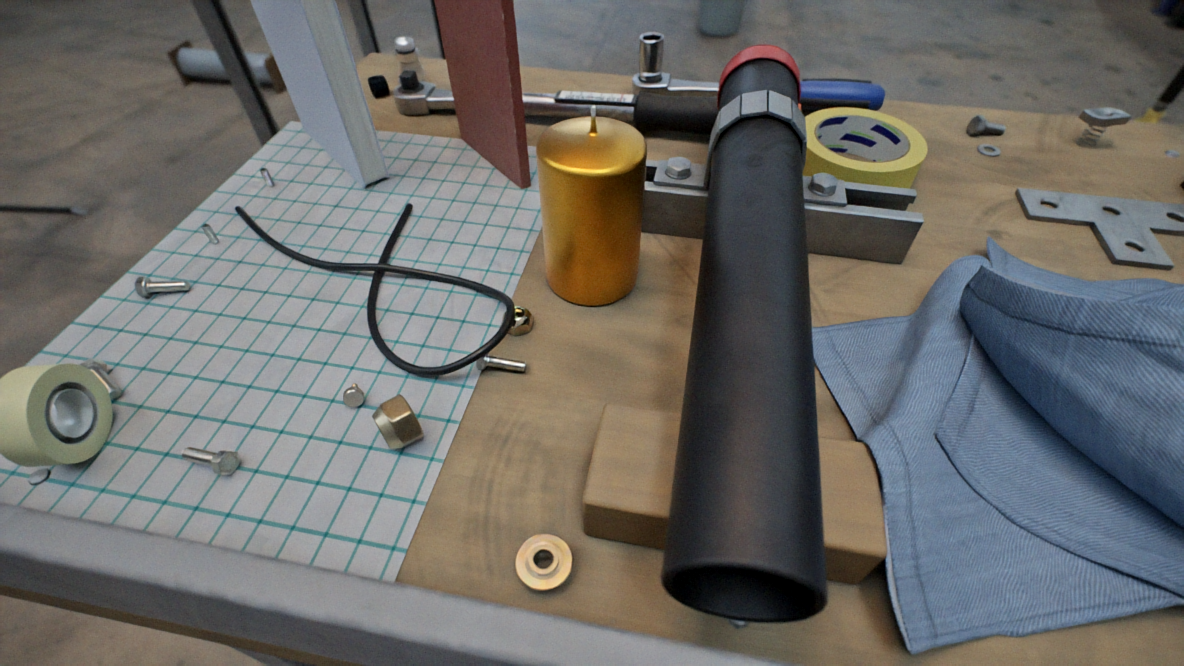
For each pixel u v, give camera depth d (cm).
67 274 172.6
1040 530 29.8
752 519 20.0
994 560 28.8
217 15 130.4
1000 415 33.5
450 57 48.6
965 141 55.8
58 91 246.9
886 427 29.5
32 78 254.6
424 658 21.5
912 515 27.7
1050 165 53.1
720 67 266.6
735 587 24.1
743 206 32.1
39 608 111.3
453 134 56.0
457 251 44.5
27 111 235.6
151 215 191.6
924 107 60.2
